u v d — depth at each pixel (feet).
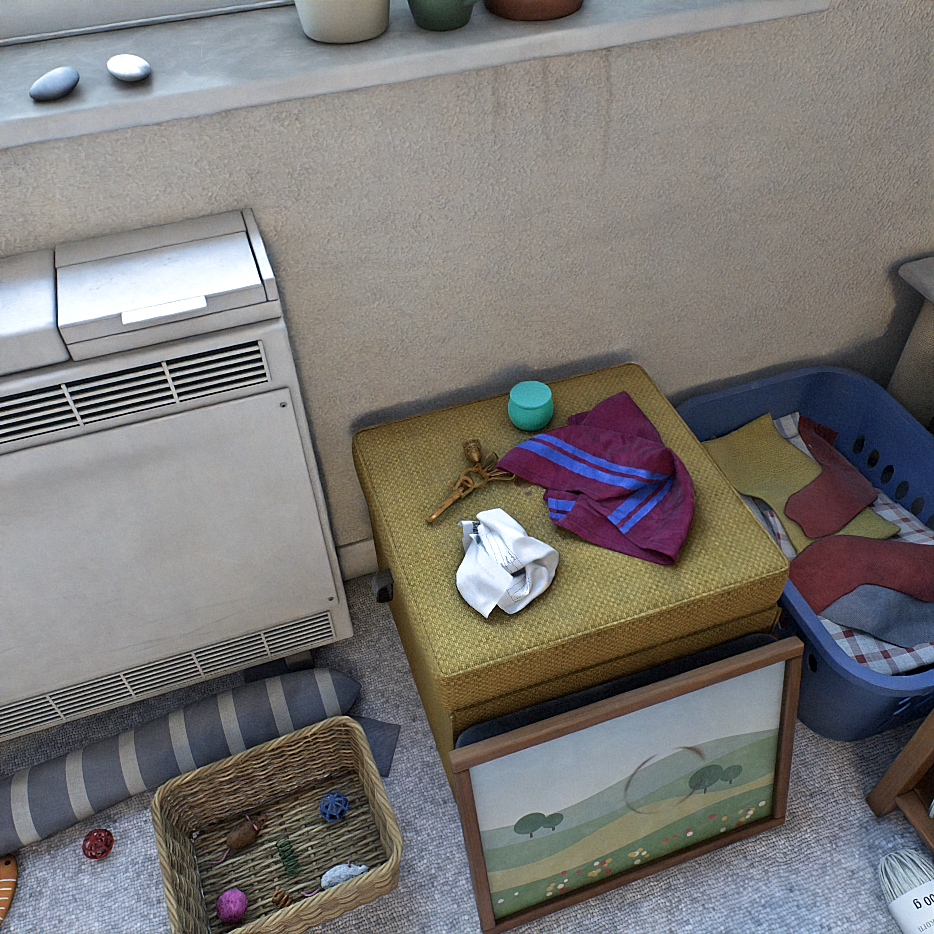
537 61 3.158
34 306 2.745
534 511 3.393
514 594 3.045
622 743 3.253
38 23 2.965
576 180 3.564
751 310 4.450
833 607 3.917
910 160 4.096
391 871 3.417
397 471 3.568
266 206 3.200
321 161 3.151
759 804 3.725
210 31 3.007
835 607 3.913
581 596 3.112
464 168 3.359
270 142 3.042
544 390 3.669
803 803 3.883
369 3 2.807
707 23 3.061
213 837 3.826
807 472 4.463
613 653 3.159
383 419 4.131
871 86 3.726
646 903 3.613
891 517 4.273
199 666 4.048
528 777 3.178
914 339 4.553
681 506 3.264
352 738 3.844
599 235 3.798
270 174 3.122
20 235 2.980
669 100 3.449
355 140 3.138
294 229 3.301
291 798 3.935
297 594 3.904
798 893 3.623
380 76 2.813
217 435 3.125
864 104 3.780
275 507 3.476
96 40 2.978
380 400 4.041
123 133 2.862
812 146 3.845
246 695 4.055
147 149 2.922
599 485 3.406
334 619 4.160
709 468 3.536
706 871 3.694
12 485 2.981
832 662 3.444
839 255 4.383
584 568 3.195
